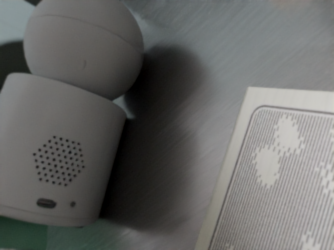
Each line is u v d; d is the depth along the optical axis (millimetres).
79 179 171
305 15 138
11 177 157
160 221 166
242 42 162
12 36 539
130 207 189
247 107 113
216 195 111
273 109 104
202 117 167
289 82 133
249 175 103
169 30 218
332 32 126
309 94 96
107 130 184
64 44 174
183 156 168
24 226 346
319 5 134
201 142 161
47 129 163
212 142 156
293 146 95
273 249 90
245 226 99
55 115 165
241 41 162
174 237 155
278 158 97
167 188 170
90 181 177
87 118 173
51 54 177
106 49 180
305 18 137
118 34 184
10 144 161
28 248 344
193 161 162
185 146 170
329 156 86
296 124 96
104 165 187
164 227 162
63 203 165
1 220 331
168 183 171
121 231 188
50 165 162
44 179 160
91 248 207
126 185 199
